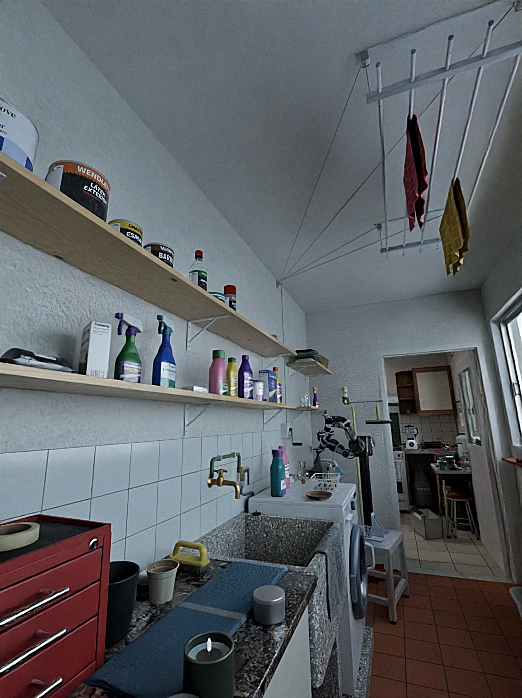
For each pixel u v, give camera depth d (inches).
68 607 23.38
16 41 34.39
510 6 38.85
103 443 39.84
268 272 107.54
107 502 39.18
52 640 20.40
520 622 84.02
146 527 44.64
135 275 41.26
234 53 43.89
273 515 68.46
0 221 29.65
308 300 135.54
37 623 21.26
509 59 44.93
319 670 39.53
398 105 51.78
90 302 40.30
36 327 33.60
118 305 44.60
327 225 83.86
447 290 127.96
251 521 68.85
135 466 44.05
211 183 68.20
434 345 128.35
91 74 44.10
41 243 33.46
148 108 51.40
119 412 42.74
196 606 33.46
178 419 54.34
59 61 39.38
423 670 69.00
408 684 65.37
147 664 25.21
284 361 107.62
